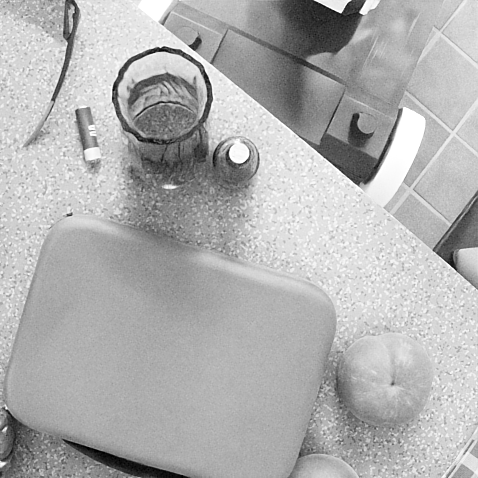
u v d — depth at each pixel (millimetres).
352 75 1516
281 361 661
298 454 668
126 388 652
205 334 658
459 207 1692
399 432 747
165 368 654
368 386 675
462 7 1714
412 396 676
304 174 751
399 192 1685
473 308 757
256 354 660
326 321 664
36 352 648
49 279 651
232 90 750
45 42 741
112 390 651
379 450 745
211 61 1472
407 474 746
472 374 754
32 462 723
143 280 656
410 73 1524
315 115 1486
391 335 700
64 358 649
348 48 1518
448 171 1694
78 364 650
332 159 1495
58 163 737
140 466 701
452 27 1710
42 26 741
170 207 742
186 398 655
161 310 656
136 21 747
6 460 678
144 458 652
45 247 654
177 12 1461
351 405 689
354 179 1549
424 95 1698
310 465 686
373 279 751
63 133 738
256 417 658
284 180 750
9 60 738
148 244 658
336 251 750
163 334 655
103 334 652
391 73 1522
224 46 1480
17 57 739
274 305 662
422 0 1533
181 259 659
